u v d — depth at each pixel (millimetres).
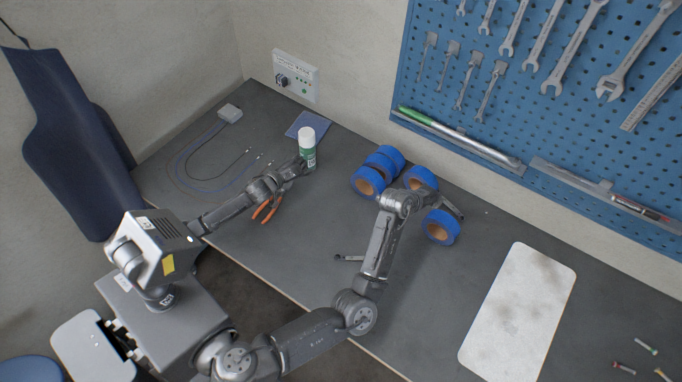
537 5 1129
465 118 1505
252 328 2262
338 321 1054
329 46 1670
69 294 1877
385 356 1387
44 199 1556
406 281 1537
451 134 1537
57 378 1545
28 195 1502
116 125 1652
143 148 1819
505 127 1438
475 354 1404
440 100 1514
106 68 1507
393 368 1372
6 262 1569
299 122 1938
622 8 1035
